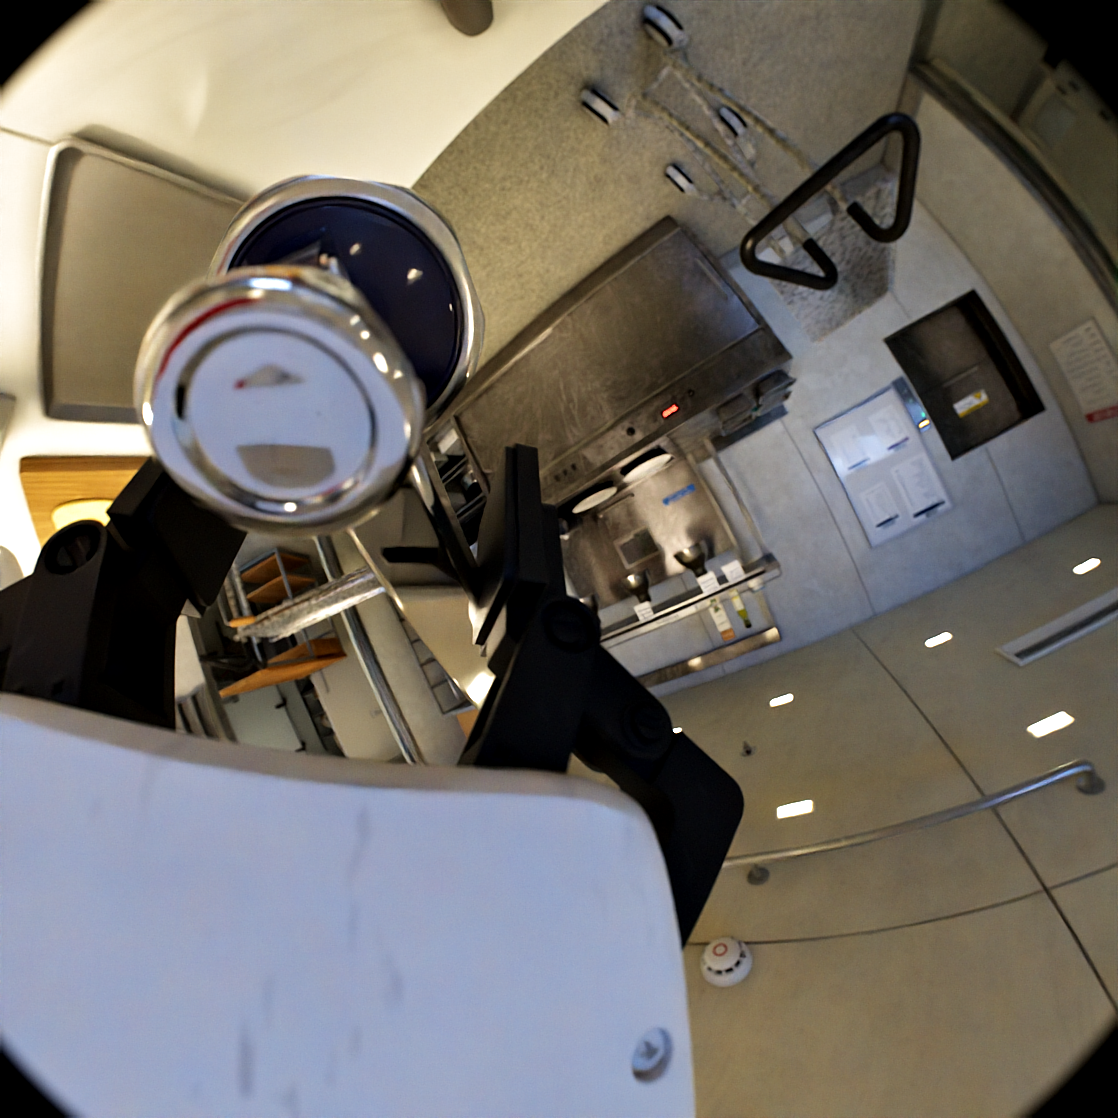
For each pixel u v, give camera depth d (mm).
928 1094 156
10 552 182
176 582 53
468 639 88
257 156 211
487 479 1999
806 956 452
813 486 1709
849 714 1081
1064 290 689
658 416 1488
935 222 1102
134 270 229
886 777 739
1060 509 1061
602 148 932
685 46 524
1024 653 724
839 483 1641
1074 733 430
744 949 515
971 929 310
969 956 278
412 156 285
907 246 1214
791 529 1796
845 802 755
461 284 62
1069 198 495
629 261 1449
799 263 643
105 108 102
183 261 256
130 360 306
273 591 2725
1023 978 197
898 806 637
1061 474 1037
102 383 302
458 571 75
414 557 70
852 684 1233
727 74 710
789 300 793
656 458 1744
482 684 101
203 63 118
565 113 777
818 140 1006
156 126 138
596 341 1566
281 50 139
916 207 1128
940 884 415
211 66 123
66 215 144
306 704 4863
